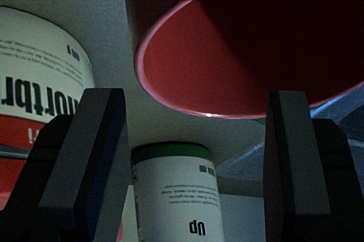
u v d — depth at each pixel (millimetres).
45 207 83
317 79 187
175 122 423
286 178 82
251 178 534
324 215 75
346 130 480
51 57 288
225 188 566
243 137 456
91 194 86
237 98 194
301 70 192
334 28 185
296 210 76
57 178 88
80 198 84
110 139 100
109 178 100
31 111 264
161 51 186
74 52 308
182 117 416
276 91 103
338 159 91
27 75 272
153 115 410
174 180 438
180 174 440
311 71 190
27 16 290
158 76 179
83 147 94
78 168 90
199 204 434
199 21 204
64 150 94
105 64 344
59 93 281
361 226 70
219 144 465
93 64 343
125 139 116
